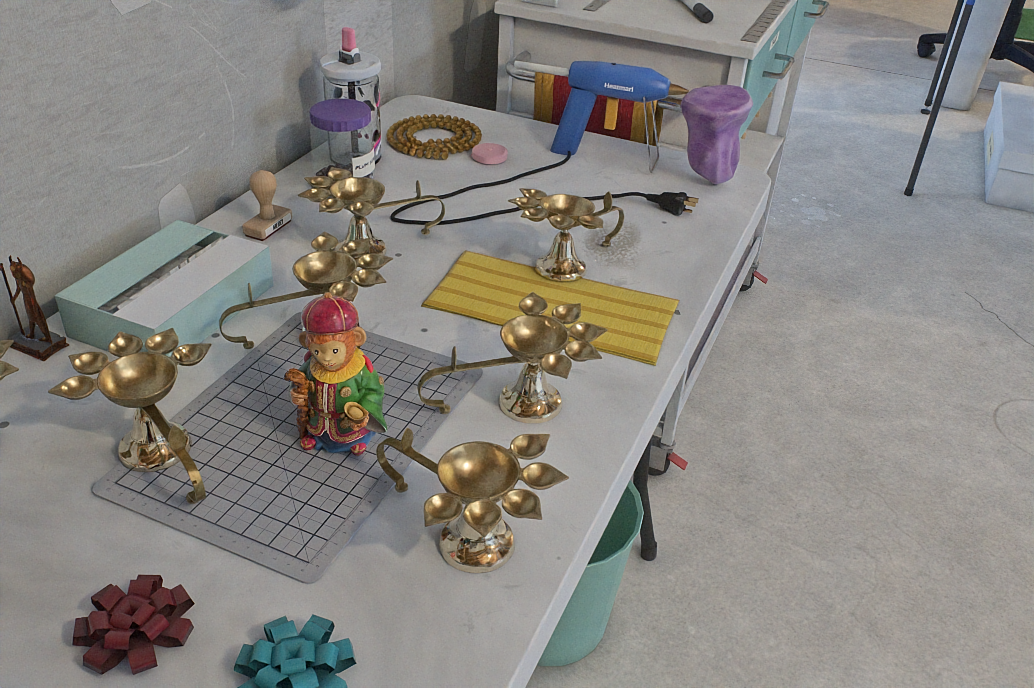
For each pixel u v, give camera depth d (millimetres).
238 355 921
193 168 1120
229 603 679
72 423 829
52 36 887
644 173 1301
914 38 4333
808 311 2393
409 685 631
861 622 1601
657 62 1429
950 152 3268
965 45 3476
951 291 2505
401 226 1147
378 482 783
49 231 948
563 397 890
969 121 3515
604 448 833
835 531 1772
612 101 1282
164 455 784
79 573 695
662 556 1702
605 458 823
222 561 710
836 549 1735
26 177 904
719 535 1750
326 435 801
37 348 899
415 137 1366
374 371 790
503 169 1292
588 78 1259
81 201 975
